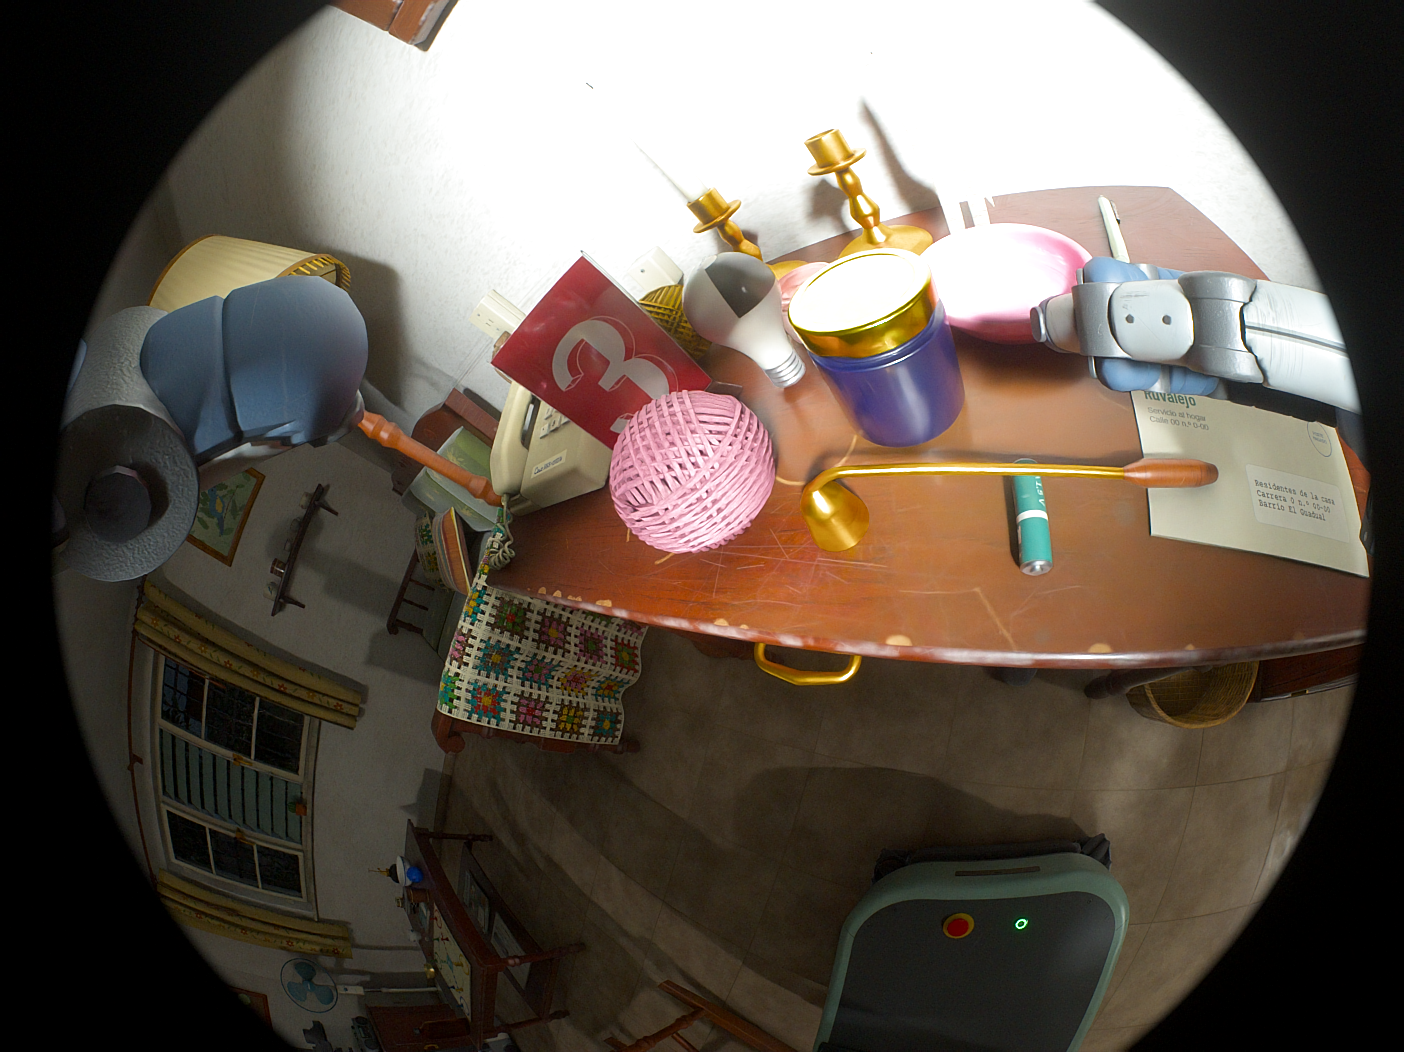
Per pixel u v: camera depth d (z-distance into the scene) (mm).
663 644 1244
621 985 688
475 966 527
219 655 748
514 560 426
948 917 314
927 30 86
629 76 187
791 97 195
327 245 350
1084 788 414
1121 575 97
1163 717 288
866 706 792
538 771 1355
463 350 660
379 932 1027
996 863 366
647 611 251
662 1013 575
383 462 1553
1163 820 252
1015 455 146
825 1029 274
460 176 290
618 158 285
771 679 968
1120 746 399
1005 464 122
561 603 329
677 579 247
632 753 1123
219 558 872
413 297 511
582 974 768
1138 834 279
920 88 146
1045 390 143
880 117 190
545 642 865
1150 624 82
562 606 930
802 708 883
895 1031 218
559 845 1116
